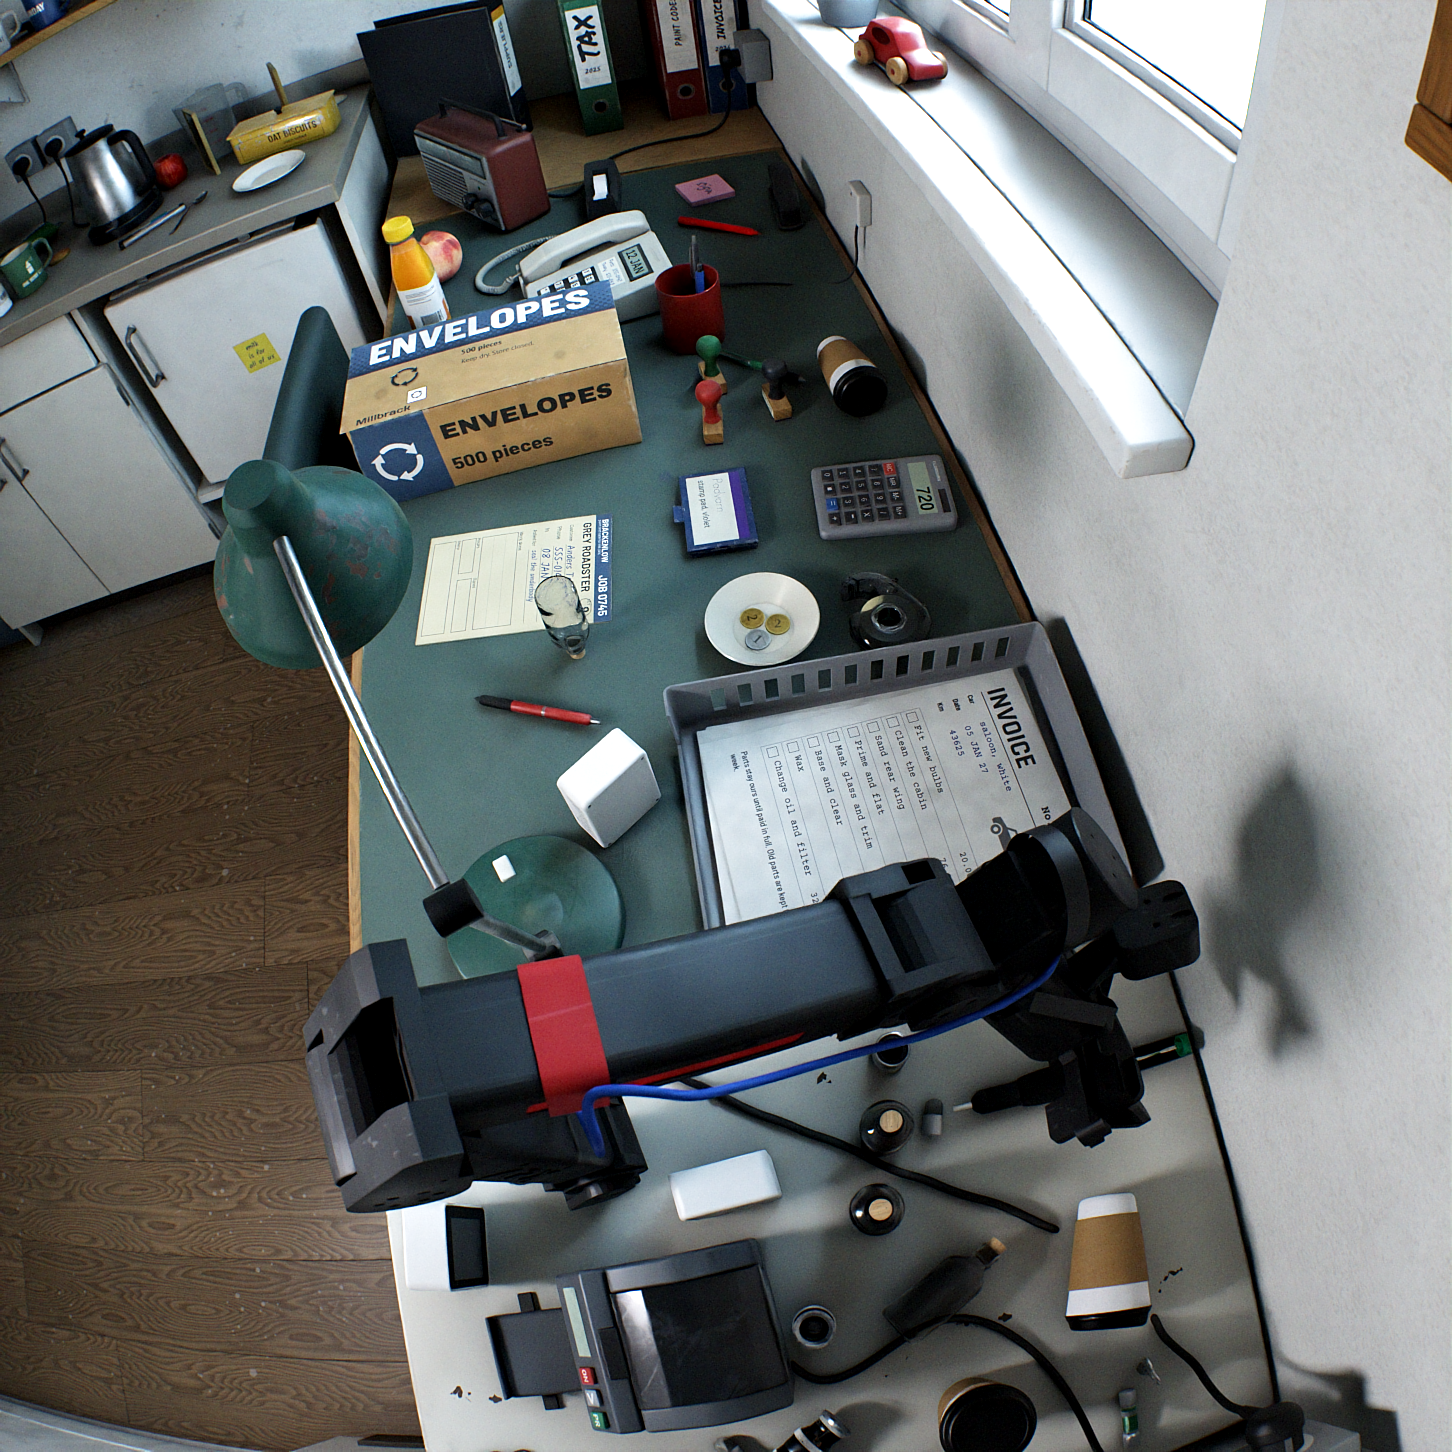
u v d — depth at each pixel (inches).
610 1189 21.99
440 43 55.20
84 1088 56.85
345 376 46.22
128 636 80.22
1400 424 13.11
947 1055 27.33
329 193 51.55
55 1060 58.11
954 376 38.36
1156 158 22.76
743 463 41.15
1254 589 19.77
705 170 56.80
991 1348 22.18
